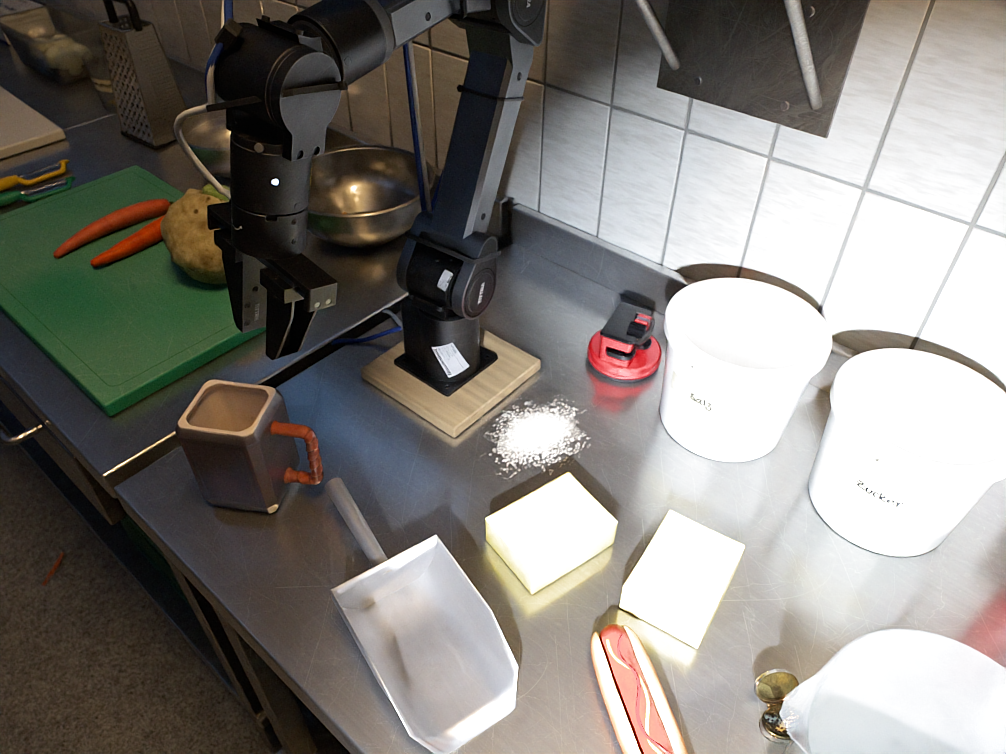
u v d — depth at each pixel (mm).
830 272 807
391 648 623
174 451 790
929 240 719
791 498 747
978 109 635
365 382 873
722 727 577
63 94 1532
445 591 653
